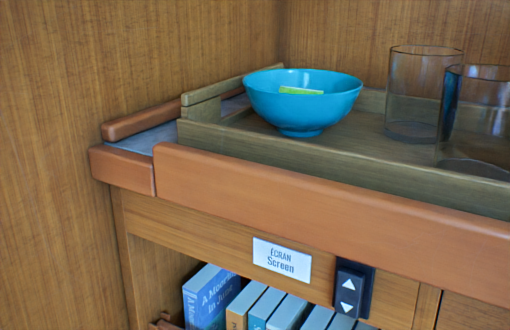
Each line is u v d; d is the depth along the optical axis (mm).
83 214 473
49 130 416
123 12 466
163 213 461
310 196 334
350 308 358
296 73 540
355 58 733
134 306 553
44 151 416
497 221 281
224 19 630
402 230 304
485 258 281
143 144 469
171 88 559
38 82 396
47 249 441
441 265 298
